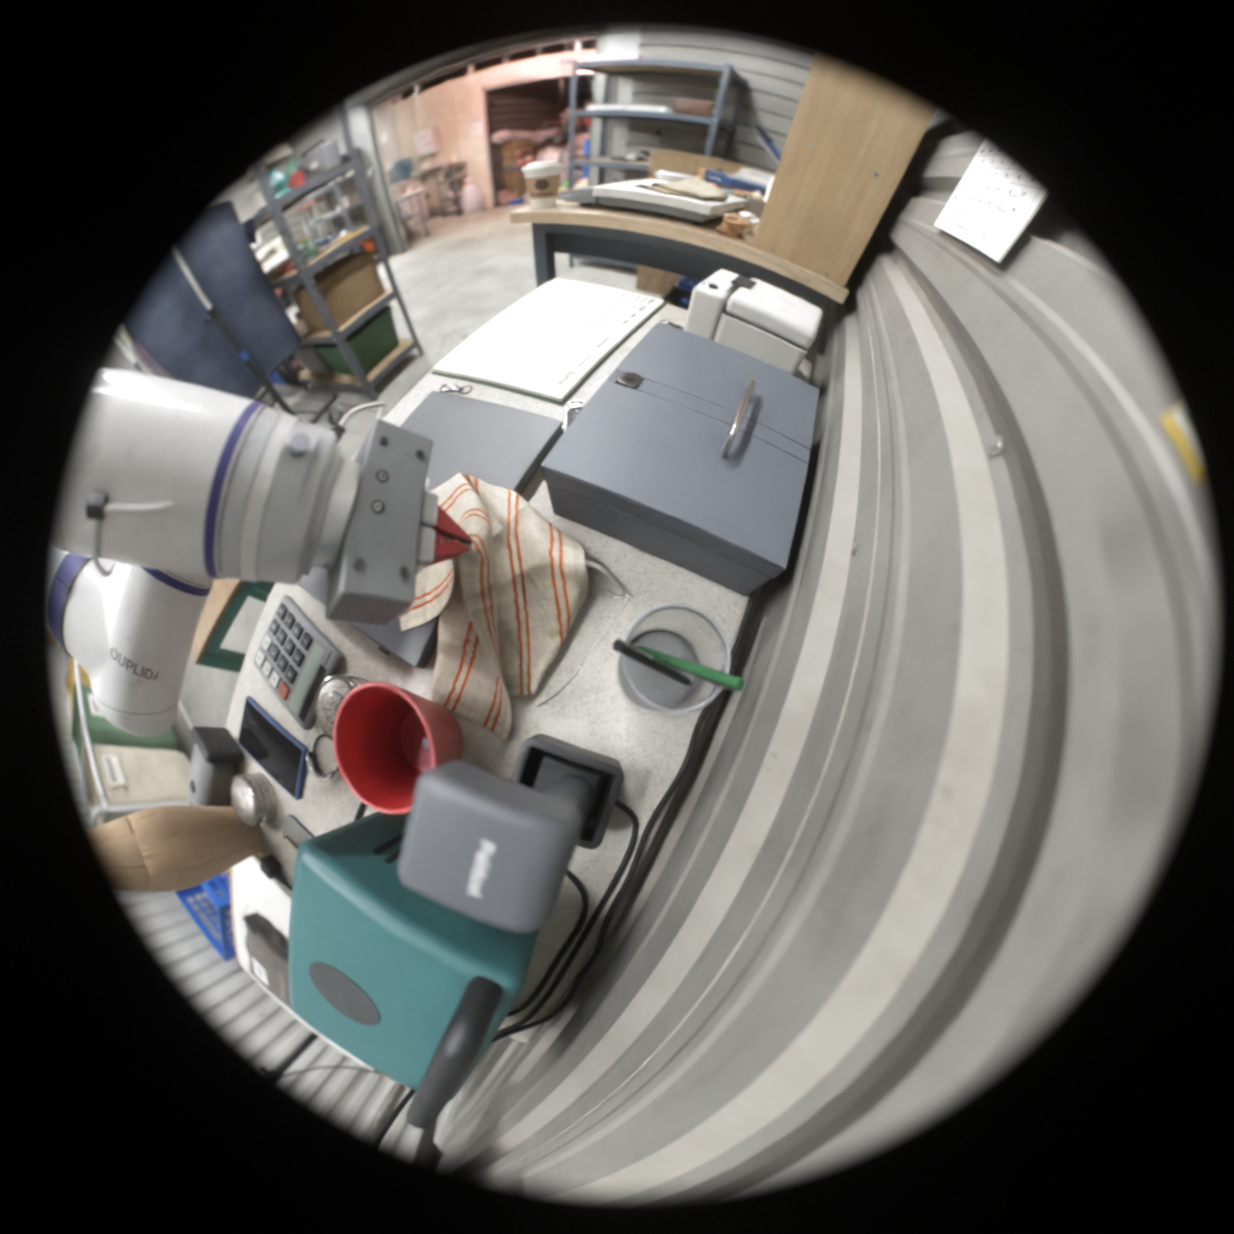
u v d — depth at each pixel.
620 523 0.338
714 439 0.317
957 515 0.124
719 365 0.353
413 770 0.285
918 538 0.154
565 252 0.562
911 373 0.189
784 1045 0.058
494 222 2.158
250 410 0.079
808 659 0.251
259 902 0.265
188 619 0.116
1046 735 0.058
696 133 0.705
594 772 0.290
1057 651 0.060
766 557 0.288
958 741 0.090
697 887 0.214
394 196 1.245
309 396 1.286
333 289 0.670
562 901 0.277
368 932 0.116
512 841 0.118
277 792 0.256
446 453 0.360
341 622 0.323
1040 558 0.079
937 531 0.138
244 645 0.924
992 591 0.101
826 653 0.245
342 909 0.117
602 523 0.352
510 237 1.959
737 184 0.641
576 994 0.274
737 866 0.203
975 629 0.101
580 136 1.640
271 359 0.671
